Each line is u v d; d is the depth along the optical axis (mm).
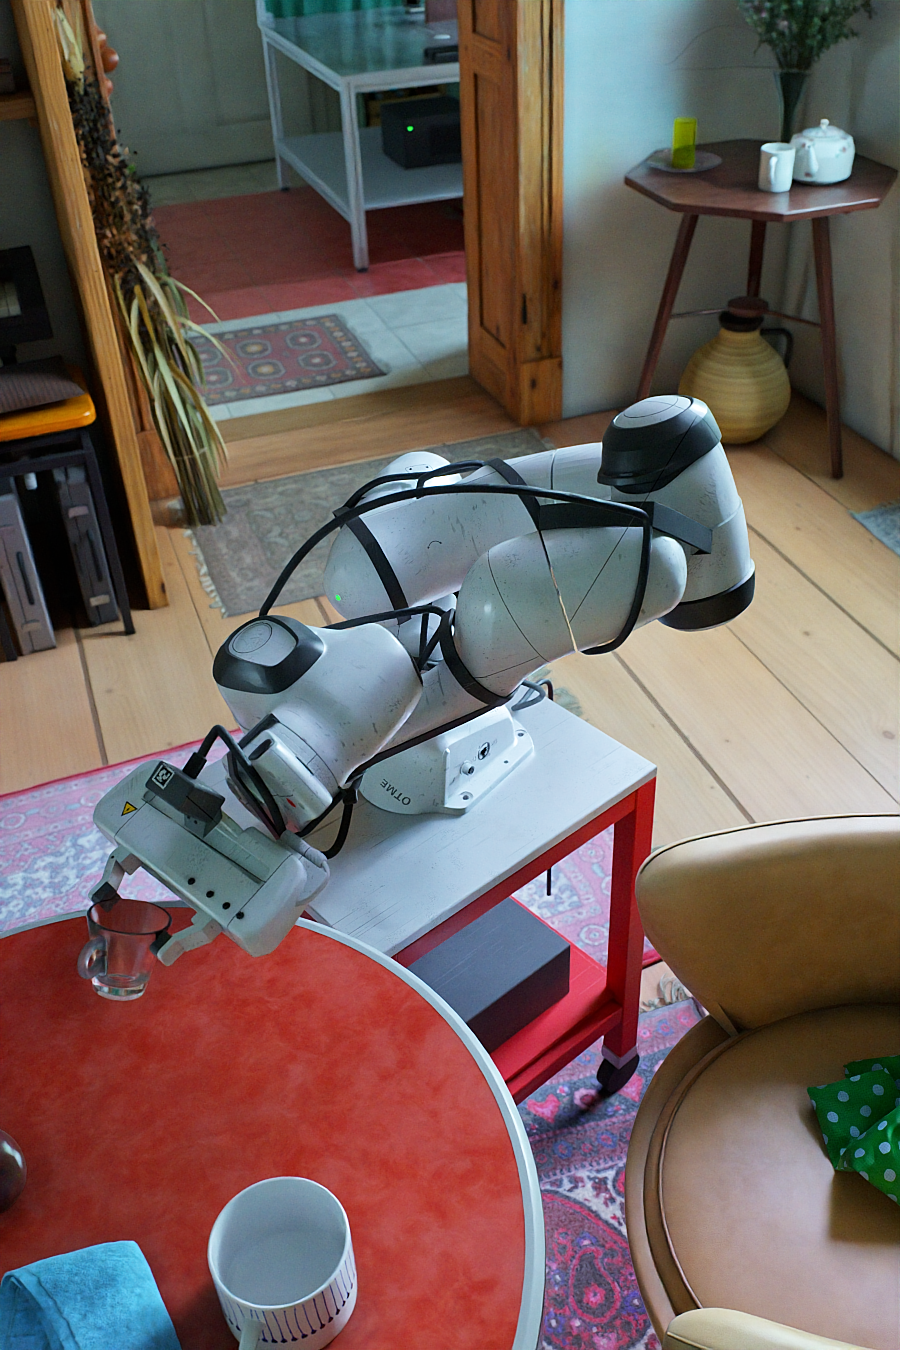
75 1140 1096
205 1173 1066
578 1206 1754
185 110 6038
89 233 2512
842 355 3633
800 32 3013
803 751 2524
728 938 1416
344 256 5072
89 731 2662
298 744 1005
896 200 3256
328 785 1018
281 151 5682
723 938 1414
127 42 5795
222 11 5860
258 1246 1003
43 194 2980
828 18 2995
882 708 2623
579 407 3817
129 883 2287
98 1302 944
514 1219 1023
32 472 2655
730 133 3494
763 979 1459
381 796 1490
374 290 4741
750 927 1417
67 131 2397
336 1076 1140
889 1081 1356
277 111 5651
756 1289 1223
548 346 3644
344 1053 1160
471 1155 1071
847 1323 1189
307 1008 1203
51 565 3215
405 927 1345
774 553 3130
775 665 2757
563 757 1558
